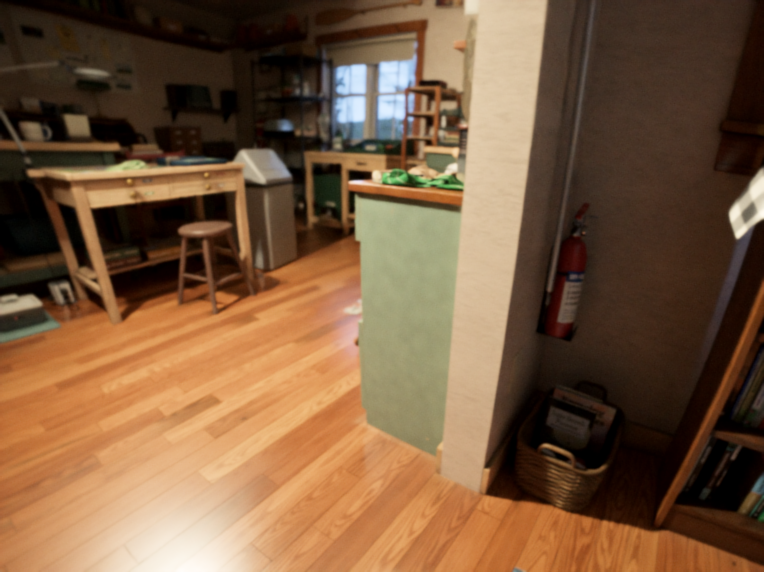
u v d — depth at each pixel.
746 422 0.812
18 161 1.696
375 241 1.012
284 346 1.736
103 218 3.587
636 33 0.866
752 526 0.845
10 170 1.680
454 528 0.955
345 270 2.792
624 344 1.177
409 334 1.065
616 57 0.910
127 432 1.120
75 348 1.533
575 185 1.088
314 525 0.921
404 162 3.355
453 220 0.878
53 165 1.815
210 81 4.383
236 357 1.612
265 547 0.844
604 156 1.020
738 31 0.764
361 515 0.967
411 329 1.055
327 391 1.457
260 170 2.401
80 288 1.983
